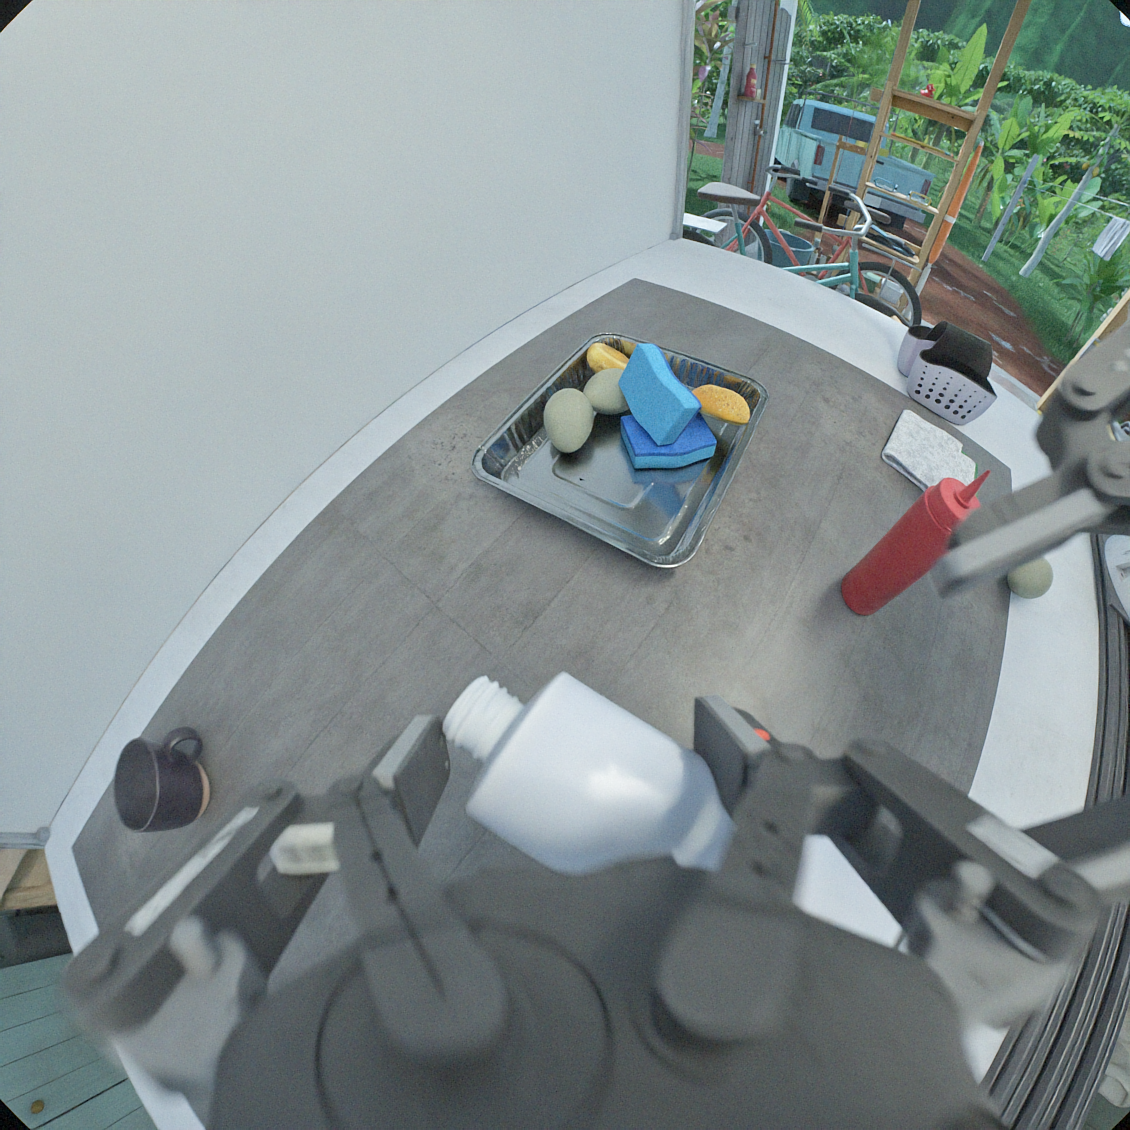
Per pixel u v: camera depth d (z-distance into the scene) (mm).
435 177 366
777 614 367
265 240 273
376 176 313
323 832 62
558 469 468
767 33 984
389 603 403
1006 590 345
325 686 364
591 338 534
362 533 449
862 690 322
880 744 65
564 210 558
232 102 150
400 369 536
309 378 426
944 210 1325
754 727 97
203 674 374
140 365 240
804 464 451
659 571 399
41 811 242
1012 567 56
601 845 84
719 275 715
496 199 455
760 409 446
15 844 191
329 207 301
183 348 271
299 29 135
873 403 504
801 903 75
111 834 265
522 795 88
